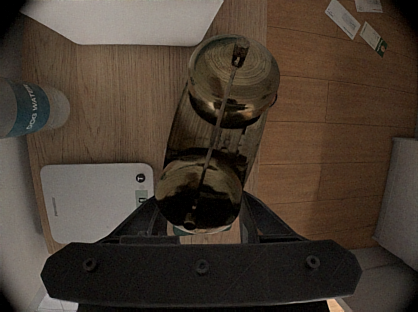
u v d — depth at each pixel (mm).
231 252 74
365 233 1351
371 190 1276
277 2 936
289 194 1171
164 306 60
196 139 125
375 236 1355
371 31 1044
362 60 1073
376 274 1112
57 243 432
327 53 1031
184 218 114
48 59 354
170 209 113
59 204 398
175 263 70
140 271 68
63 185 392
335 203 1243
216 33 396
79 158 403
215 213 109
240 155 123
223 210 109
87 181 398
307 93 1060
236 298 62
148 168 413
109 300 61
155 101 405
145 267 69
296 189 1172
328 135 1133
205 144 125
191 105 124
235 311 75
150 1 212
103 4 211
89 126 394
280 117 1064
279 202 1172
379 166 1247
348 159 1191
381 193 1299
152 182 421
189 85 111
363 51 1062
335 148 1159
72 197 400
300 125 1092
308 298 62
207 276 67
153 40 351
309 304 88
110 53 372
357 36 1038
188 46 393
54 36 347
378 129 1186
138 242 79
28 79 354
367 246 1384
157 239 80
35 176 395
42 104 284
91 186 402
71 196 399
